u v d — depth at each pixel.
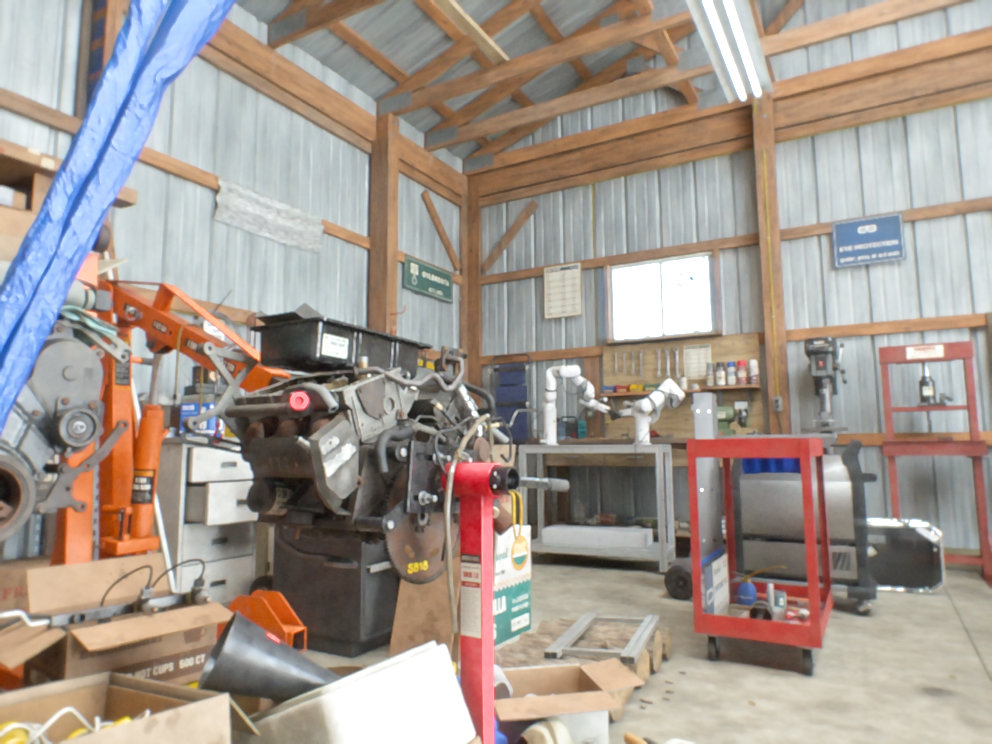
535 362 6.186
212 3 1.396
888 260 4.765
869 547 3.469
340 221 5.083
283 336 1.559
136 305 2.341
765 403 5.124
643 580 4.134
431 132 6.114
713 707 2.124
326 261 4.921
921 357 4.306
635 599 3.624
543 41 5.521
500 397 6.200
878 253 4.802
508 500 2.940
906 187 4.806
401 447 1.380
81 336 1.471
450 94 5.178
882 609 3.369
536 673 1.947
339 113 5.095
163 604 1.370
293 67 4.701
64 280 1.156
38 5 3.270
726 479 3.268
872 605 3.212
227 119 4.220
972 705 2.126
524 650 2.432
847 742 1.868
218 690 1.123
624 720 2.028
